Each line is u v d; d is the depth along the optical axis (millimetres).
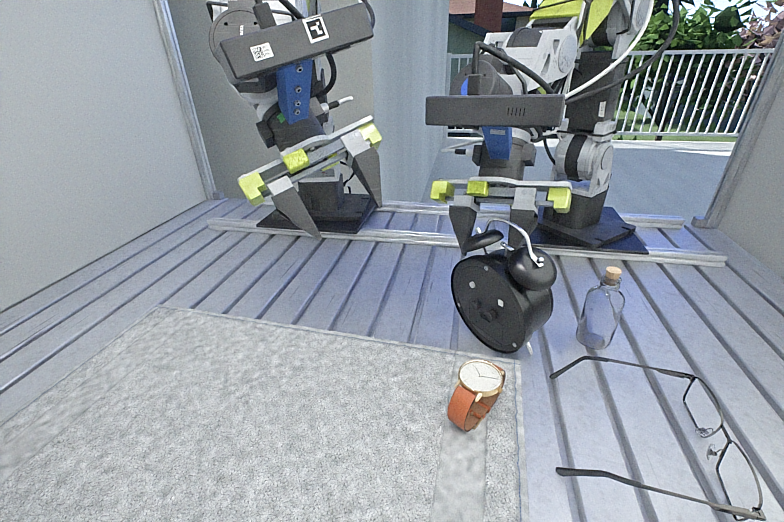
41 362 458
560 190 430
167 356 452
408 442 347
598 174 622
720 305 526
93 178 662
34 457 342
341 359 442
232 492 311
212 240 747
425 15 2624
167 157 818
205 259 673
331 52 321
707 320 502
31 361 455
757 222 640
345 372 424
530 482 318
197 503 304
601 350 453
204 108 1522
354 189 1575
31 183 569
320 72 628
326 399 392
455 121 361
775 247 598
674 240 702
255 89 347
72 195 630
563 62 430
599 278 609
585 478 320
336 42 308
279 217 756
